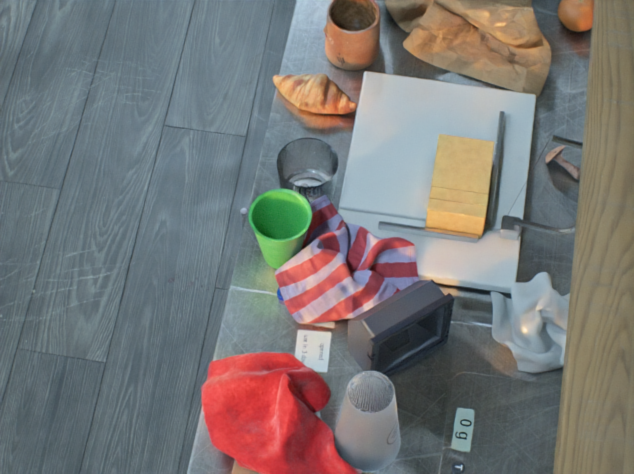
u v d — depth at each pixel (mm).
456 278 1991
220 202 3182
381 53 2228
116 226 3147
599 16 1435
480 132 2122
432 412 1907
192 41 3423
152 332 3009
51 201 3180
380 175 2080
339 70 2210
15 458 2855
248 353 1952
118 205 3176
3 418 2901
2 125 3290
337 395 1919
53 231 3139
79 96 3335
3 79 3361
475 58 2217
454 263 2003
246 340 1962
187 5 3483
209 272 3087
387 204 2054
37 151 3252
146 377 2954
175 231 3141
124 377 2953
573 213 2074
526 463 1849
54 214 3163
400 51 2230
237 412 1879
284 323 1976
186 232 3140
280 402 1847
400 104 2148
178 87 3350
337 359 1948
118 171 3224
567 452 1186
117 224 3150
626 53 1411
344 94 2152
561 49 2235
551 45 2239
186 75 3369
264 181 2100
